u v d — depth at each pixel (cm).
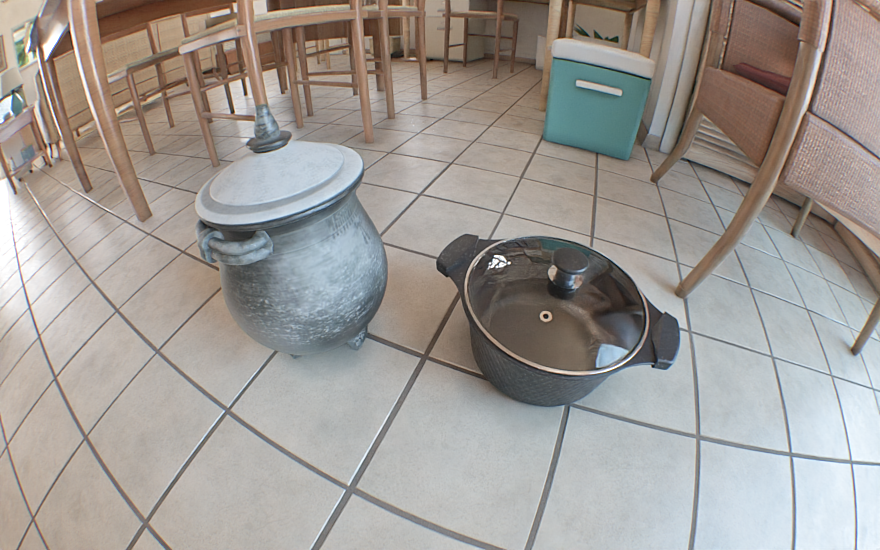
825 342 44.4
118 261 60.4
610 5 152.9
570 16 185.8
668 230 72.4
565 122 103.9
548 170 92.6
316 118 131.1
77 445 28.2
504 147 104.9
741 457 31.8
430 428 38.6
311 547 27.0
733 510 26.6
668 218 76.6
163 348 44.1
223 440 34.9
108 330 45.3
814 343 44.6
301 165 28.7
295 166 28.4
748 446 32.8
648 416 38.6
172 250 63.4
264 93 66.7
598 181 89.3
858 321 47.6
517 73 229.4
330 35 162.7
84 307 48.7
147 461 30.3
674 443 35.2
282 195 26.7
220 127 134.8
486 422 39.2
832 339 44.7
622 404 40.3
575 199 80.5
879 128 20.1
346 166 31.7
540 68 253.5
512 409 40.5
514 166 93.5
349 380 43.1
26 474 20.2
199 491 29.3
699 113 70.9
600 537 27.8
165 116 181.1
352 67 151.0
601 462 34.6
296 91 111.7
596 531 28.4
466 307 38.3
